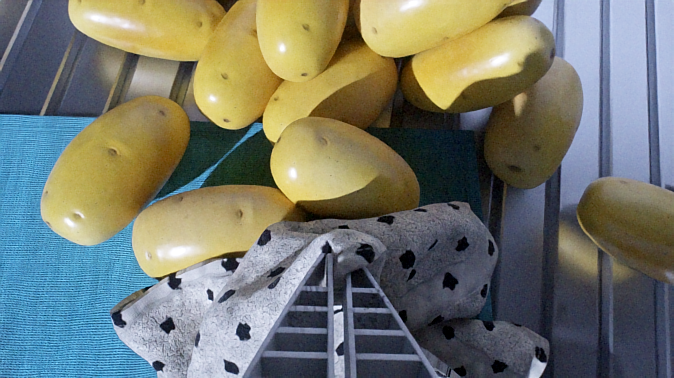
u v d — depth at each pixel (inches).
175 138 11.51
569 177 14.00
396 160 11.47
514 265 13.06
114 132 10.83
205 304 10.80
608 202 12.04
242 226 10.36
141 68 13.78
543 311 13.24
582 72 15.14
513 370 11.63
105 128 10.88
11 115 12.90
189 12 12.43
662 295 13.33
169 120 11.49
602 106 15.39
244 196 10.64
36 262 11.84
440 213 10.97
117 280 11.89
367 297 6.95
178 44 12.59
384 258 8.47
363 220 10.56
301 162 10.12
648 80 15.86
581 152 14.29
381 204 11.01
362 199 10.73
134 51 12.92
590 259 13.31
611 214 11.94
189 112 13.51
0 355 11.16
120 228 11.04
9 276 11.69
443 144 13.83
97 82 13.52
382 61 12.57
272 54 10.72
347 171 10.42
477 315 12.46
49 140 12.79
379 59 12.53
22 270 11.76
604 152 14.71
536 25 11.18
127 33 12.33
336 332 8.72
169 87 13.68
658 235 11.56
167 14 12.24
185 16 12.38
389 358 5.96
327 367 5.84
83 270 11.89
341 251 7.27
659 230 11.57
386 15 11.23
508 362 11.63
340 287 7.19
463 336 11.66
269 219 10.52
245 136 13.34
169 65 13.89
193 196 10.68
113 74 13.64
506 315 12.63
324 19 10.71
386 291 10.18
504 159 12.32
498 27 11.30
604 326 13.06
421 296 11.09
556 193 13.91
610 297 13.08
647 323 12.92
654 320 13.45
